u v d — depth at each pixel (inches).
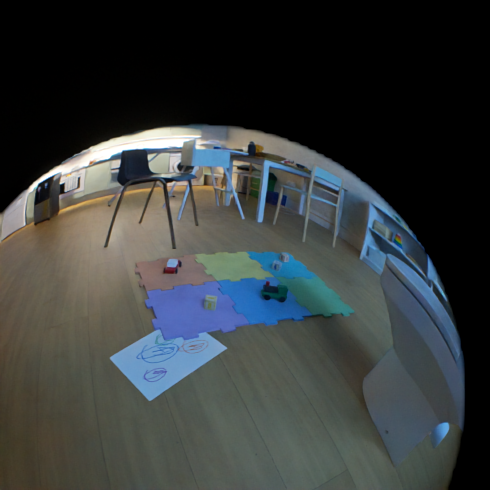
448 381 12.21
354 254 67.45
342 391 29.66
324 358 32.87
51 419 25.28
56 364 29.90
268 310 37.54
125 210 78.28
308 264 51.95
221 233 59.03
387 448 24.66
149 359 30.87
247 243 55.59
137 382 28.79
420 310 14.52
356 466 23.66
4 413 25.01
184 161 55.86
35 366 29.60
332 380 30.62
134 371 29.69
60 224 76.90
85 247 53.58
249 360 31.60
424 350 15.71
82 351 31.33
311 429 26.31
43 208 81.08
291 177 84.75
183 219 66.71
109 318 35.34
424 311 13.95
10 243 78.36
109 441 24.43
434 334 13.34
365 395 29.02
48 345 31.93
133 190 121.01
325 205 77.64
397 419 22.74
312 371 31.26
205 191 110.98
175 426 25.88
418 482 21.44
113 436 24.79
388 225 48.48
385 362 25.07
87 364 30.06
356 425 26.76
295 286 43.25
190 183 50.90
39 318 35.73
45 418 25.27
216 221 66.63
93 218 74.37
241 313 36.52
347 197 61.18
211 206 81.63
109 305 37.27
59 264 48.26
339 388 29.92
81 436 24.47
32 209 92.28
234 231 61.07
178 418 26.43
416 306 14.94
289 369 31.17
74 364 29.99
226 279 42.32
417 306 14.79
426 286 17.24
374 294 48.96
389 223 46.92
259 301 38.83
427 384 16.82
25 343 32.21
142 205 82.96
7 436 23.30
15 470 21.14
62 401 26.74
